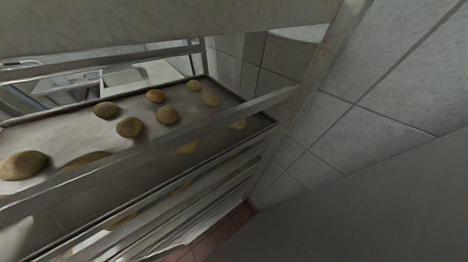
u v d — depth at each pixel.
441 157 0.136
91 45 0.065
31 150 0.264
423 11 0.150
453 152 0.130
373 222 0.126
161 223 0.362
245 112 0.193
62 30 0.057
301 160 0.429
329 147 0.326
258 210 1.209
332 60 0.190
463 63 0.146
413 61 0.171
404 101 0.193
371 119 0.233
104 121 0.357
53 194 0.108
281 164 0.536
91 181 0.121
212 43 0.525
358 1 0.140
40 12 0.052
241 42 0.331
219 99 0.410
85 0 0.055
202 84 0.522
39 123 0.350
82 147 0.293
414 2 0.152
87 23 0.060
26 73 0.302
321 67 0.197
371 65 0.203
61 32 0.057
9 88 1.332
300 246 0.183
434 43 0.154
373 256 0.098
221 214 1.145
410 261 0.079
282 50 0.306
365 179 0.218
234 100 0.437
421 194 0.115
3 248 0.172
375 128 0.235
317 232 0.183
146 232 0.361
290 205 0.469
